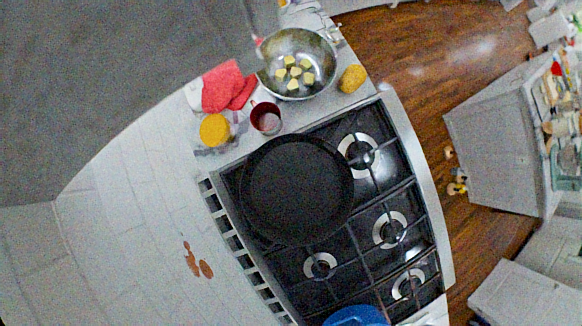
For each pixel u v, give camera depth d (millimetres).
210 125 499
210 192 491
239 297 396
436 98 1499
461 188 1346
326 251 584
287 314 520
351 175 488
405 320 540
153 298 188
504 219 1448
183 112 571
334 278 580
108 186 211
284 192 536
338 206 534
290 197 535
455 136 1417
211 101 515
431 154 1479
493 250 1434
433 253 580
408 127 569
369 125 599
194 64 100
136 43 60
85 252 128
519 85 668
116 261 167
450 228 1452
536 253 1067
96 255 141
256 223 498
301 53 568
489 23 1551
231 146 566
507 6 1493
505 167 934
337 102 571
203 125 499
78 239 126
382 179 592
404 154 548
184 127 569
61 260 91
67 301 72
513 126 778
